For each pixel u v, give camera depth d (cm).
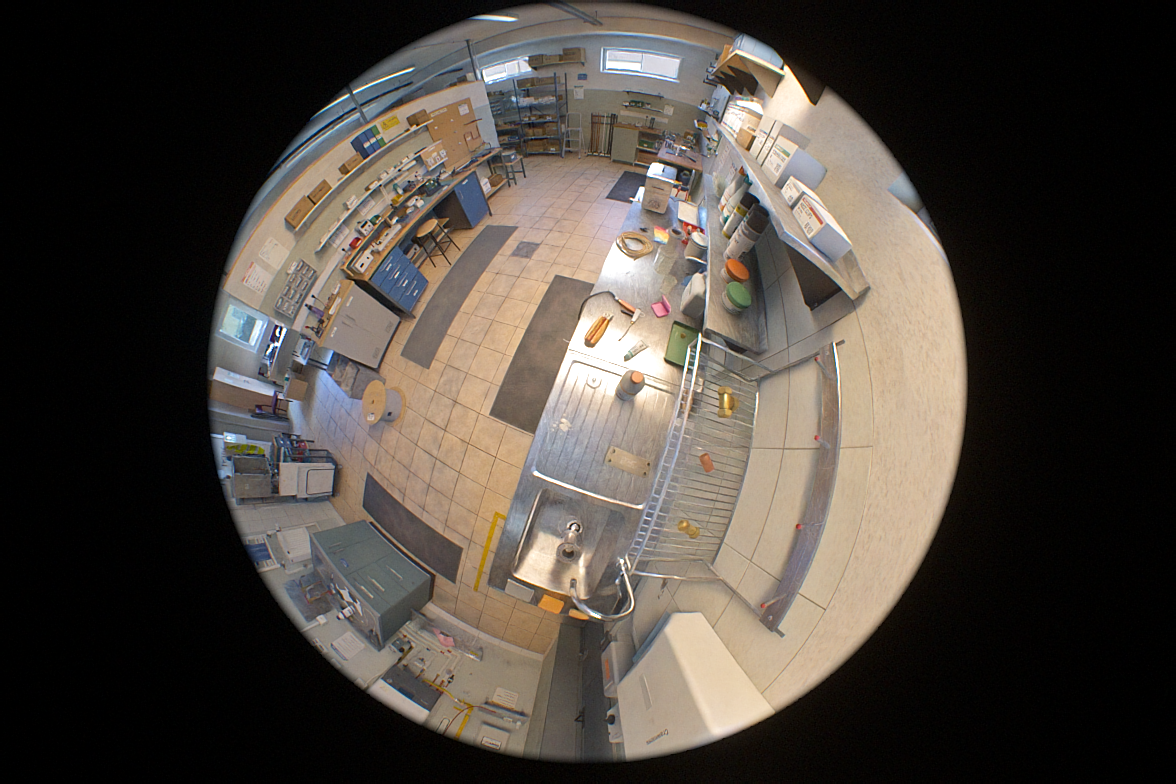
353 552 78.8
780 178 21.1
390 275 142.2
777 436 33.9
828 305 24.2
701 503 52.2
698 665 11.6
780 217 18.6
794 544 18.3
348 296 112.8
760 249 52.0
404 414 169.7
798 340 33.3
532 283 205.5
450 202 178.2
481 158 182.2
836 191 14.6
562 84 147.7
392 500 145.2
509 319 194.5
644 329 94.3
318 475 109.8
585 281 205.5
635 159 285.6
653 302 98.3
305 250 60.7
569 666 69.3
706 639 17.5
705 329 49.4
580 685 51.2
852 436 15.8
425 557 131.5
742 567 25.9
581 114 222.4
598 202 248.0
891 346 10.2
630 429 83.8
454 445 163.8
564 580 73.6
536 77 129.7
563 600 63.0
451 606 116.6
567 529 93.3
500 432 167.6
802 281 25.9
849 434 16.5
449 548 137.2
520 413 171.6
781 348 39.1
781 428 33.4
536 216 238.8
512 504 75.0
